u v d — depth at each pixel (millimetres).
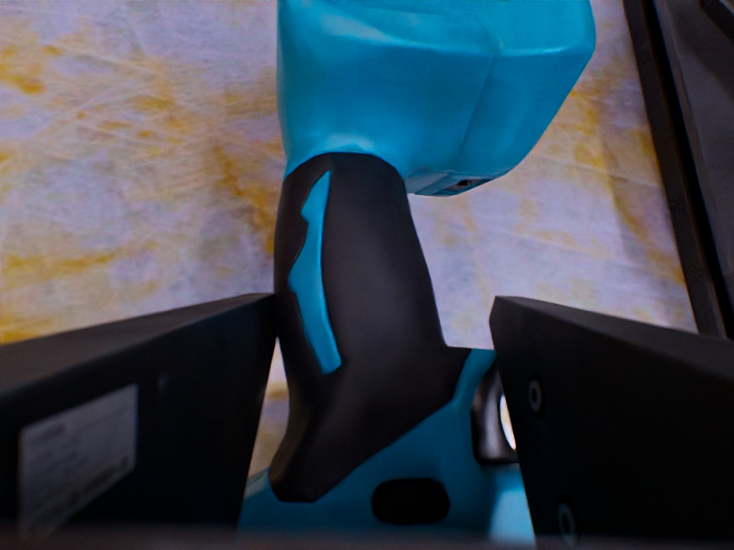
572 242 259
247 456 91
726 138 229
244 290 240
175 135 264
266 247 247
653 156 278
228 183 257
